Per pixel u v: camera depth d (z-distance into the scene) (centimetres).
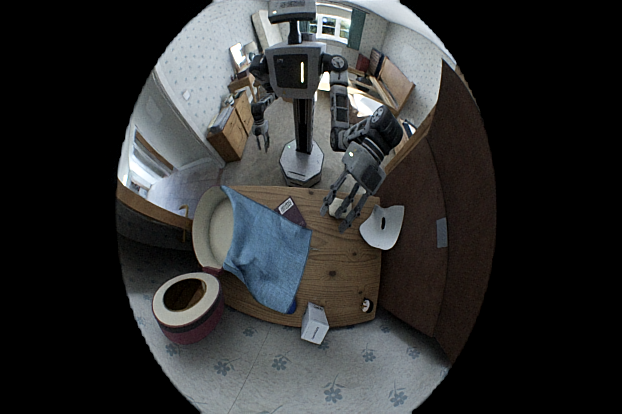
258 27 65.0
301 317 33.9
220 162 137.0
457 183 6.8
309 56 28.2
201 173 149.0
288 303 31.5
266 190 42.8
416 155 22.2
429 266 15.8
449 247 9.7
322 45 25.0
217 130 91.5
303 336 23.1
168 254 39.5
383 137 19.6
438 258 13.0
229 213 40.1
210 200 35.5
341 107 40.2
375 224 38.9
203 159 143.8
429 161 16.9
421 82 60.0
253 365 13.9
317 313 29.1
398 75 98.3
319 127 162.4
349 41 137.9
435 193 15.7
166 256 34.7
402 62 78.8
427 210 19.0
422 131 45.5
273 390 8.6
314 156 120.8
